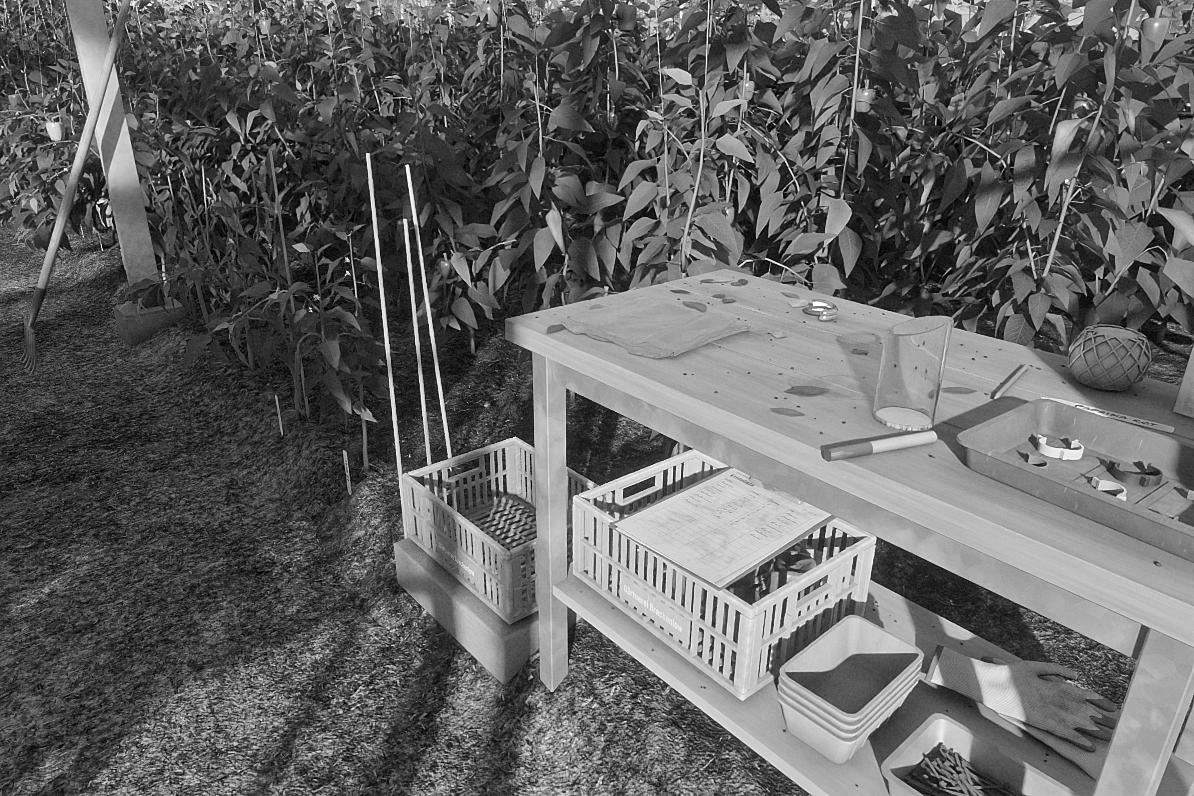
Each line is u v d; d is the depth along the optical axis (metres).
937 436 0.906
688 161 2.948
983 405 0.988
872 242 2.579
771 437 0.918
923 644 1.310
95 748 1.473
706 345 1.177
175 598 1.876
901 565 1.886
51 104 4.589
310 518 2.169
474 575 1.637
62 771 1.426
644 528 1.292
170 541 2.089
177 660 1.682
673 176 2.036
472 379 2.924
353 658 1.700
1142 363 1.006
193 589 1.908
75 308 3.905
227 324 1.755
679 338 1.172
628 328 1.223
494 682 1.598
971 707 1.185
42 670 1.654
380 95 5.132
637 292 1.431
